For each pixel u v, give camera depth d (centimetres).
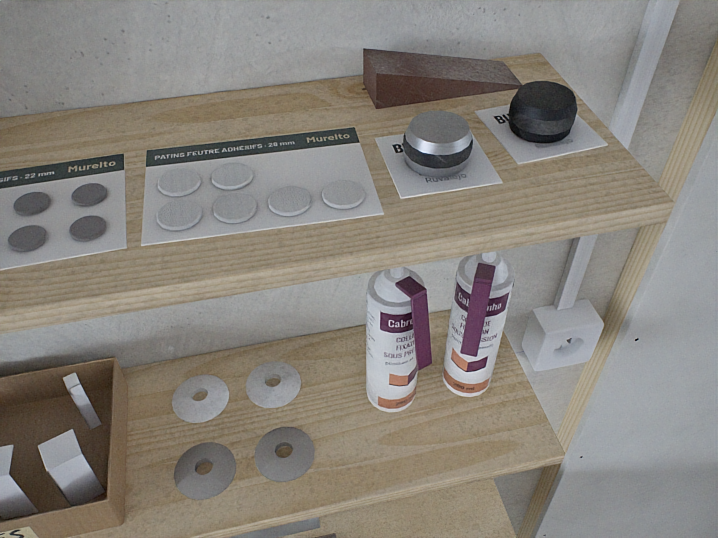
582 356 84.6
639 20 56.2
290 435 65.6
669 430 105.0
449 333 65.1
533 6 53.1
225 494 62.0
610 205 41.6
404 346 60.3
